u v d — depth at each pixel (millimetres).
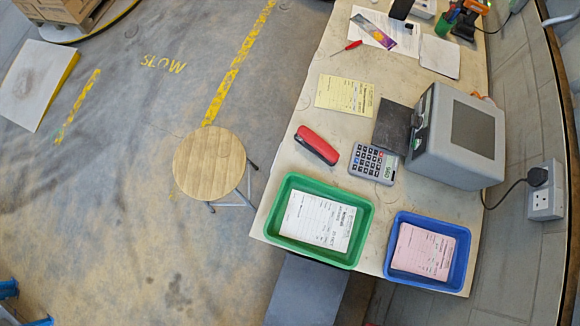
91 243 1462
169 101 1792
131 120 1738
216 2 2114
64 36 1894
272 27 2031
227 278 1461
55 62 1819
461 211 727
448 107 639
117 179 1604
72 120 1722
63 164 1612
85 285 1374
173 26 2016
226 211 1582
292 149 764
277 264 1501
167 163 1655
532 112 626
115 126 1719
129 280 1414
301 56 1947
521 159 638
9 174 1556
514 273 532
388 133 754
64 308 1308
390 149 739
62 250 1428
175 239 1513
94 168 1617
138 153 1666
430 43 906
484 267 656
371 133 790
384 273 627
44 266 1379
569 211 430
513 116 717
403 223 702
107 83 1829
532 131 613
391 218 715
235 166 1031
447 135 613
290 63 1923
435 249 681
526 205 571
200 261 1482
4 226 1428
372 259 679
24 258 1376
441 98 646
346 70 857
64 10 1594
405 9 888
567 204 436
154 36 1980
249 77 1872
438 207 729
